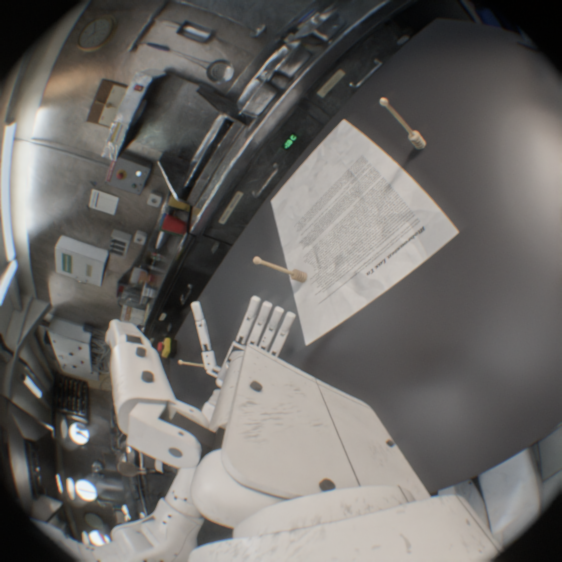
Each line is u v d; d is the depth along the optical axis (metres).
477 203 0.238
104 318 2.225
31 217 1.121
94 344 2.392
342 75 0.572
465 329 0.225
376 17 0.373
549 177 0.144
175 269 1.126
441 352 0.242
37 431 1.347
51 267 1.532
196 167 0.911
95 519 1.795
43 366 2.490
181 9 0.540
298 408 0.083
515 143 0.184
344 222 0.429
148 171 1.193
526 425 0.125
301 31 0.587
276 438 0.059
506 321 0.186
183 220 1.145
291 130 0.715
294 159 0.803
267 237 0.635
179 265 1.112
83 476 2.380
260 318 0.406
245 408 0.065
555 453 0.264
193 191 0.940
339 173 0.473
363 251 0.379
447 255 0.265
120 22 0.459
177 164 1.099
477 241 0.233
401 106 0.369
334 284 0.411
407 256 0.313
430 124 0.311
